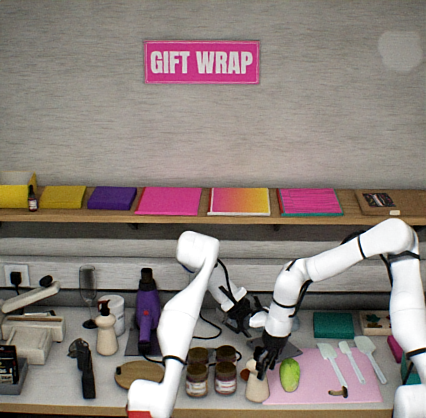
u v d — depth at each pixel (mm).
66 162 2714
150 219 2521
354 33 2523
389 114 2624
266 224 2787
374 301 2896
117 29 2535
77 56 2572
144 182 2736
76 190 2645
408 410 1900
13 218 2530
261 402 2412
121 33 2540
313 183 2724
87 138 2679
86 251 2842
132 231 2808
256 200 2608
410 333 1969
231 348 2525
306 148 2677
